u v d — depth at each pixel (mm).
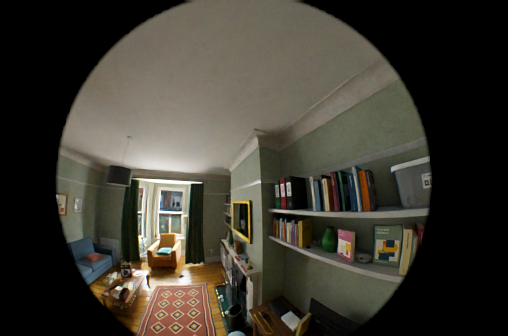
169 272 2141
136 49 286
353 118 620
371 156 515
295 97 778
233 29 322
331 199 661
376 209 398
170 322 839
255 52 456
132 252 2016
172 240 2866
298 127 1129
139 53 318
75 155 1063
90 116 565
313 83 619
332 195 676
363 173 450
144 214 2898
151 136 1221
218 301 1437
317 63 463
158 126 1058
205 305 1340
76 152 1028
